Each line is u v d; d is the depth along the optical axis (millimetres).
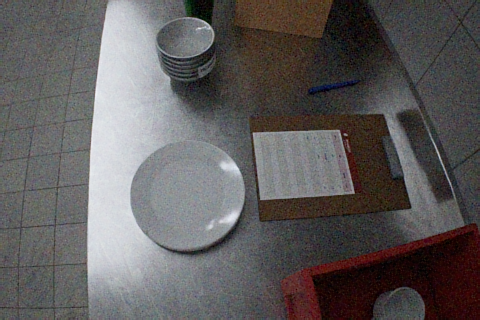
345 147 668
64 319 1283
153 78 738
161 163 609
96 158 644
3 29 2083
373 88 749
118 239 575
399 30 654
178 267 558
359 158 659
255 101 717
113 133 671
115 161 643
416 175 638
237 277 554
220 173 607
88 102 1787
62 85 1840
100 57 765
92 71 1889
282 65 767
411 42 620
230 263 564
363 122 699
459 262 459
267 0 739
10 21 2121
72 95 1807
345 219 605
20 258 1388
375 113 716
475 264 421
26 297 1310
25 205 1505
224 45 790
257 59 772
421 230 597
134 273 549
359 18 780
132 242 573
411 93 623
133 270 552
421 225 602
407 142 659
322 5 726
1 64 1921
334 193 622
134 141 664
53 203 1518
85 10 2151
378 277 546
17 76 1872
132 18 830
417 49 605
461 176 526
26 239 1430
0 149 1638
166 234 549
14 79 1861
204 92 723
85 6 2172
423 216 610
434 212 586
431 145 579
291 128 685
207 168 612
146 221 556
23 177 1571
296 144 667
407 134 656
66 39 2015
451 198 532
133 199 569
